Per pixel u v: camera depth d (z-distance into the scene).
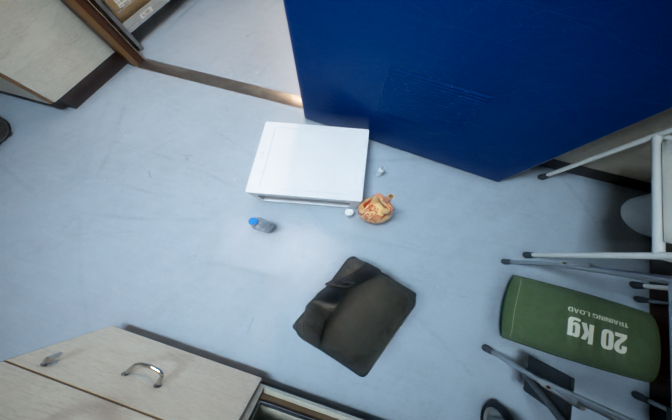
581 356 0.785
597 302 0.847
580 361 0.795
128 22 1.266
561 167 1.125
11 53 0.952
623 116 0.608
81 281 0.929
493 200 1.091
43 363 0.561
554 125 0.709
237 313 0.900
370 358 0.581
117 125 1.193
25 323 0.873
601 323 0.809
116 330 0.784
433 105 0.811
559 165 1.115
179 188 1.078
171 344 0.860
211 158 1.137
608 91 0.565
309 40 0.749
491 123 0.792
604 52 0.497
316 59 0.813
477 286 0.954
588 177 1.140
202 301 0.913
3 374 0.505
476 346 0.878
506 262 0.963
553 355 0.873
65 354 0.613
